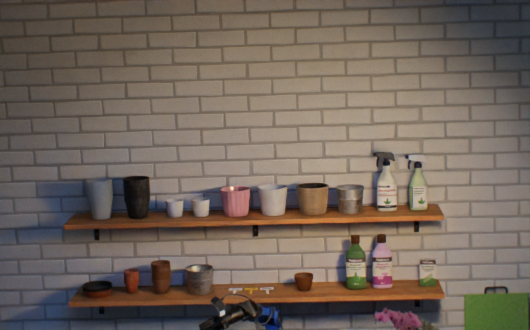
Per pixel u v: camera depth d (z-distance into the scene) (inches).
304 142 194.59
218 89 193.39
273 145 194.89
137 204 190.37
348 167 195.09
